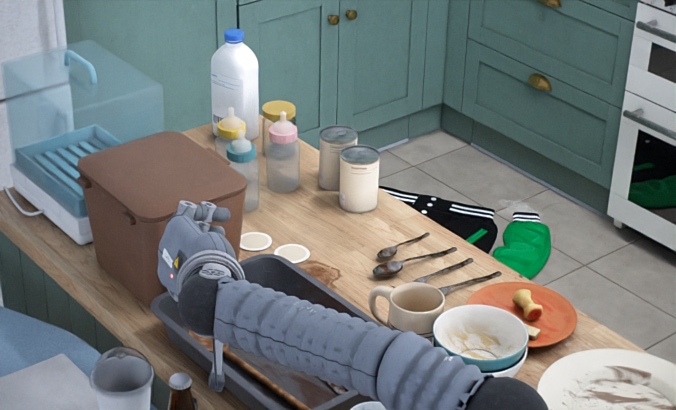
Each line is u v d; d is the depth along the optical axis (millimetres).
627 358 2065
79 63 2369
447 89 4641
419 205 4319
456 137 4785
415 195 4381
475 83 4514
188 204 1916
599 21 3982
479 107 4536
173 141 2313
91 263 2347
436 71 4597
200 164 2242
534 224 4192
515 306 2249
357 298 2271
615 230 4244
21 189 2522
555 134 4293
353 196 2504
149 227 2117
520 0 4231
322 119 4336
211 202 2163
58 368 2098
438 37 4531
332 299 2159
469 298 2239
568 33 4109
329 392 2042
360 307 2247
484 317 2101
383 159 4627
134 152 2275
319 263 2363
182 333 2061
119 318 2204
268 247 2407
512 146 4561
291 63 4156
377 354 1458
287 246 2405
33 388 2052
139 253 2167
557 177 4431
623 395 2010
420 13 4424
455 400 1416
